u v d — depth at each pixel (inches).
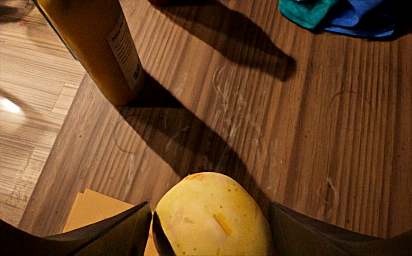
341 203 14.79
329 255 3.08
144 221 5.31
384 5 17.93
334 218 14.53
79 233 3.37
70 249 2.75
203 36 18.47
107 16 10.78
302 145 15.89
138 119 16.50
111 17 11.06
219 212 5.23
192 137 16.10
